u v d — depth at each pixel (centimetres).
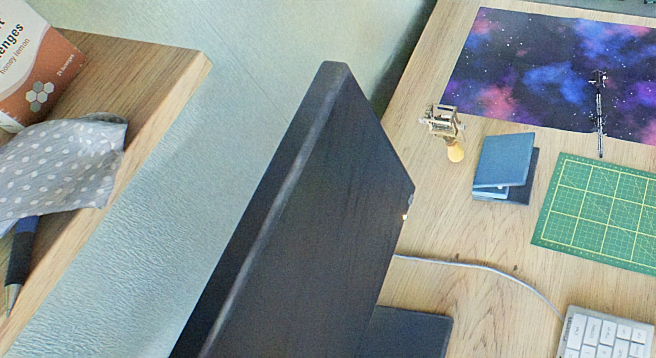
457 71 118.2
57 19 55.5
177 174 72.4
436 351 85.5
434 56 120.9
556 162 104.8
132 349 69.5
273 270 56.2
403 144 108.4
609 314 88.1
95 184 37.9
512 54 120.3
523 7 128.4
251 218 55.1
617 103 112.2
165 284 73.0
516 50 121.0
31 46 41.5
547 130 109.2
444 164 105.6
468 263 94.6
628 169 103.5
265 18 84.0
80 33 47.8
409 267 94.5
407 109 113.1
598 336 85.7
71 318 61.3
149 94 43.8
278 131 90.6
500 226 98.2
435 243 96.8
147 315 71.0
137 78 44.7
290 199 57.8
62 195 37.6
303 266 61.4
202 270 78.9
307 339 63.7
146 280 70.1
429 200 101.5
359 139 70.9
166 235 72.0
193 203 75.6
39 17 42.1
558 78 116.1
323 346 67.4
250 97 83.3
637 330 85.7
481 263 94.5
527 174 102.8
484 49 121.4
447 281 92.9
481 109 112.3
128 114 42.7
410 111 112.8
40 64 42.2
